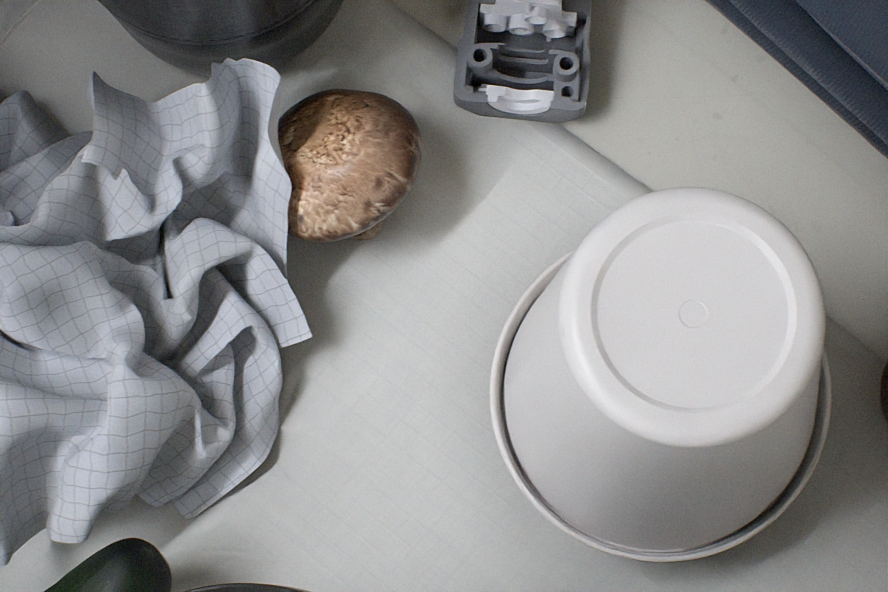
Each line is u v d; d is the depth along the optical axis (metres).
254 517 0.573
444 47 0.601
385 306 0.584
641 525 0.523
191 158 0.559
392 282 0.586
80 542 0.572
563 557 0.568
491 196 0.591
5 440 0.533
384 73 0.599
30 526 0.558
